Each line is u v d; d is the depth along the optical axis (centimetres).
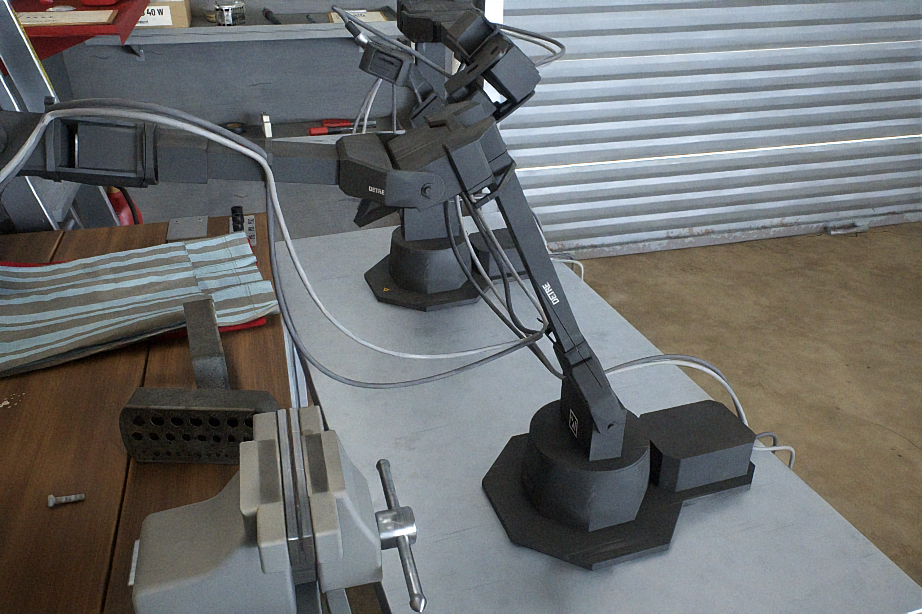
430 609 70.2
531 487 80.6
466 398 98.6
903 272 291.6
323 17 234.0
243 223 125.2
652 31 267.2
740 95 286.9
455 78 76.2
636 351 108.7
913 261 300.0
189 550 55.3
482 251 125.2
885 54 293.9
